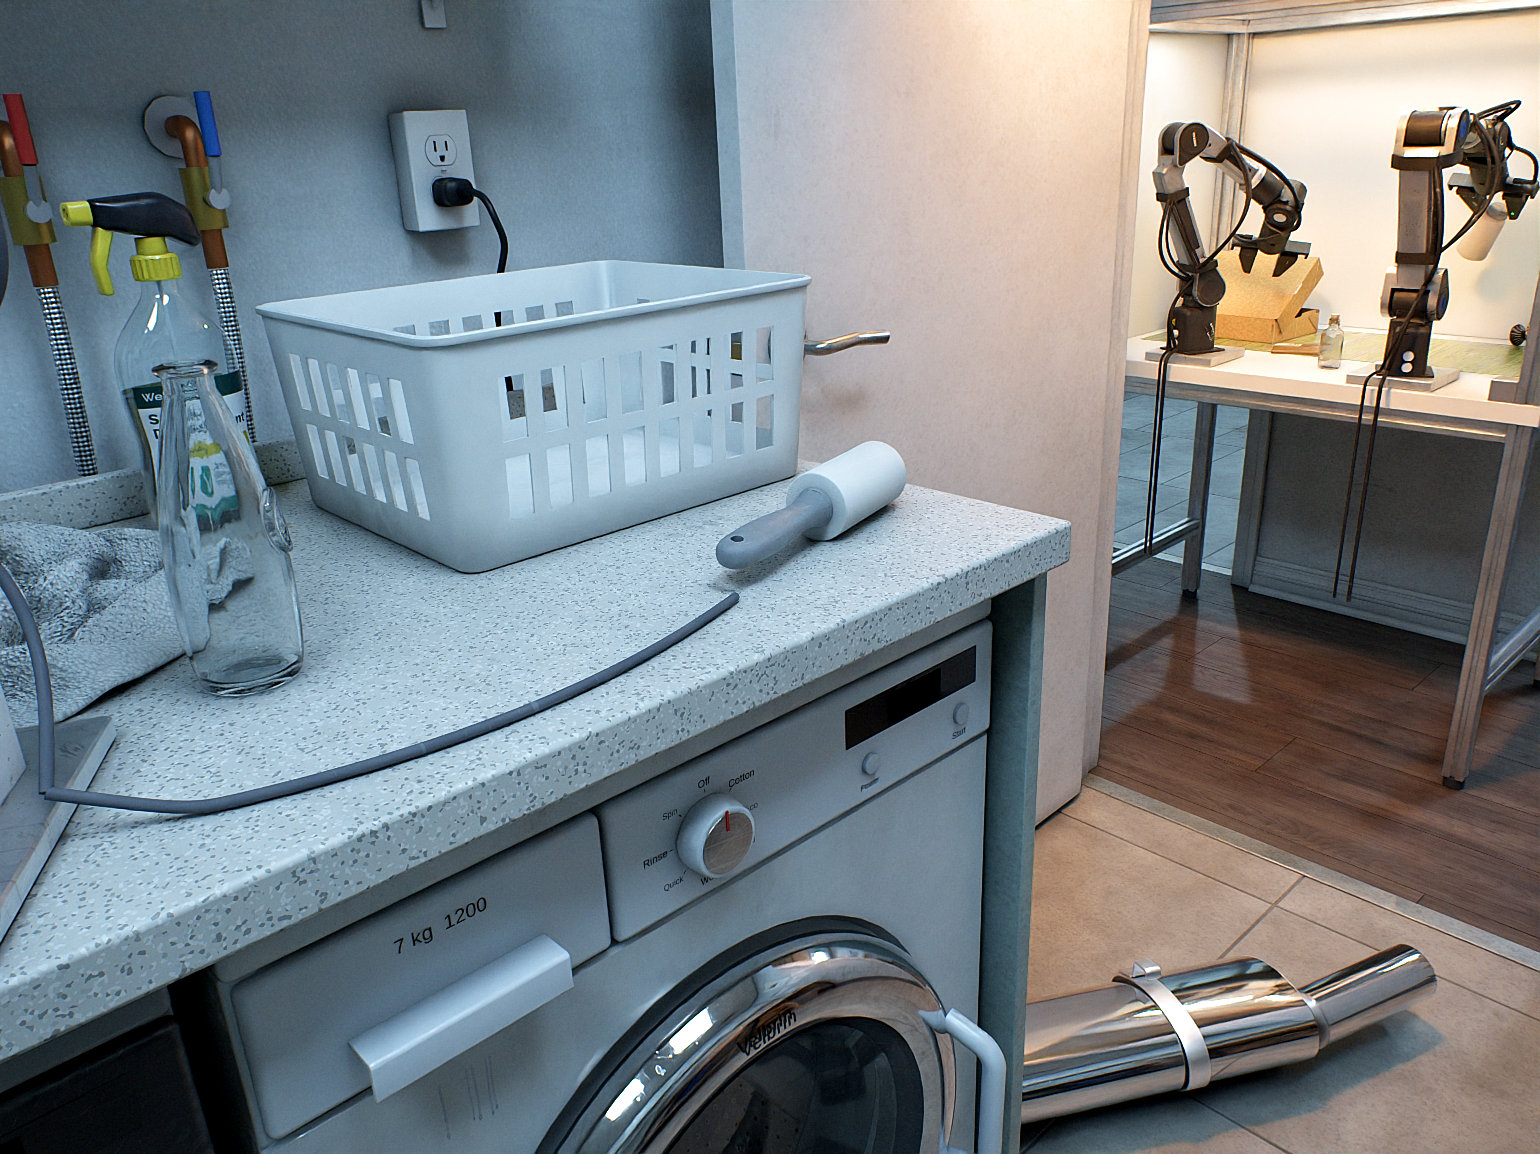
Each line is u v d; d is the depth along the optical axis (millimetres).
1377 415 2031
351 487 923
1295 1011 1481
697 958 779
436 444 787
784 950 810
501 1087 686
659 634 713
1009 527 870
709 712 659
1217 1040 1453
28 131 895
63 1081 506
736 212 1271
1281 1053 1465
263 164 1101
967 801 965
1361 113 2489
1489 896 1866
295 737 608
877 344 1387
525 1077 697
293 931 567
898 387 1524
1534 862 1943
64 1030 455
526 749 586
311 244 1149
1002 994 1054
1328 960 1743
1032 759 962
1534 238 2325
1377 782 2192
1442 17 2335
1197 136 2171
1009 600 922
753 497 970
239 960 551
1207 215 2727
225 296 1060
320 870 515
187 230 897
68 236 1007
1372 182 2510
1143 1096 1447
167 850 515
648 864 720
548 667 675
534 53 1262
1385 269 2539
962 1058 1064
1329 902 1870
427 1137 657
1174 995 1512
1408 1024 1616
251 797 544
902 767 882
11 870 480
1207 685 2591
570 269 1142
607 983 726
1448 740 2140
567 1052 717
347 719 625
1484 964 1721
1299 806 2129
